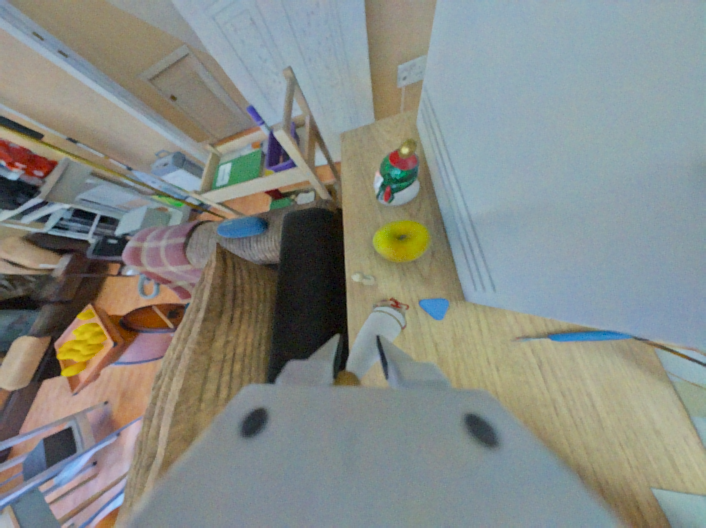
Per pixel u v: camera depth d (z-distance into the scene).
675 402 0.128
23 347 1.249
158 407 0.173
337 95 0.855
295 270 0.288
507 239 0.113
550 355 0.156
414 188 0.217
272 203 0.718
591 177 0.065
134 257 0.548
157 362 1.270
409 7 0.637
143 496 0.146
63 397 1.488
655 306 0.053
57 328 1.575
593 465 0.131
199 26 0.643
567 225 0.075
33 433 1.024
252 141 0.503
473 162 0.139
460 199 0.165
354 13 0.594
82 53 1.296
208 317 0.196
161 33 1.207
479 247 0.145
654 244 0.052
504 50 0.096
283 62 0.737
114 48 1.274
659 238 0.051
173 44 1.262
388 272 0.227
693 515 0.113
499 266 0.124
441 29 0.163
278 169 0.391
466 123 0.142
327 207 0.397
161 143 1.189
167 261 0.520
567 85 0.069
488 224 0.131
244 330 0.225
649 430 0.128
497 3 0.097
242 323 0.224
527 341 0.164
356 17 0.603
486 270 0.139
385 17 0.659
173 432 0.162
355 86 0.814
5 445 0.948
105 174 1.482
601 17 0.057
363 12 0.591
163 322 0.957
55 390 1.555
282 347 0.252
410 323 0.200
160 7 1.095
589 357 0.149
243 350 0.226
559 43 0.069
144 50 1.289
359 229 0.261
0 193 0.871
